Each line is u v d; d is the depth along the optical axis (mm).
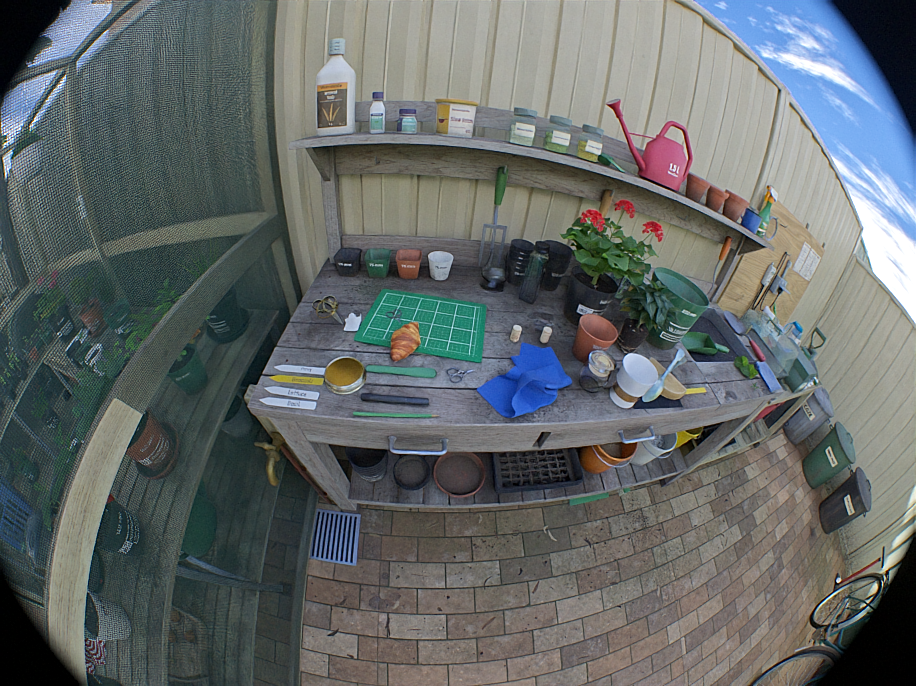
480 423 524
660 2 323
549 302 847
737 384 640
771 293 1017
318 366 586
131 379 260
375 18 481
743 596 560
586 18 452
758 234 685
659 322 568
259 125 533
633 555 950
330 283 825
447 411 538
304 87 606
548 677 554
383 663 604
